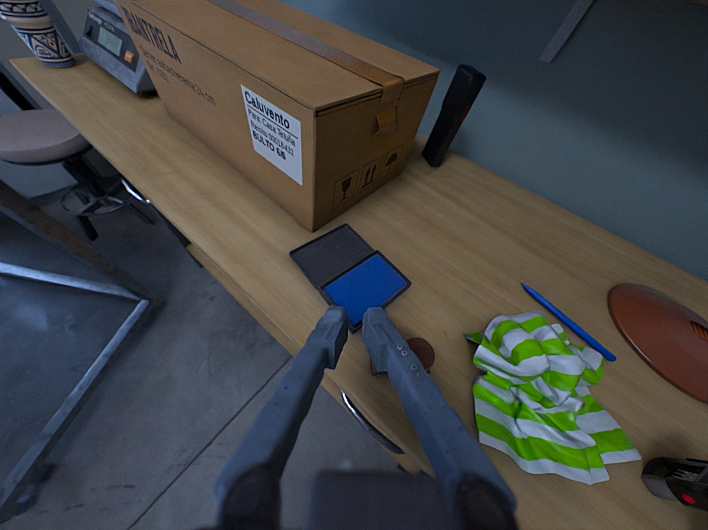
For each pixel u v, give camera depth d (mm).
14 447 762
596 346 295
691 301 380
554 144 447
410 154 519
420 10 454
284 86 212
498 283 340
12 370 873
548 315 320
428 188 453
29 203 552
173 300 1112
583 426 239
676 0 293
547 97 415
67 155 924
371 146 311
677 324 309
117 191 1280
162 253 1246
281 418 97
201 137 415
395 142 359
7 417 799
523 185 520
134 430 828
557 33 363
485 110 483
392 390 237
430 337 276
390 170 416
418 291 311
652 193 404
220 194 359
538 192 510
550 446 205
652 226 428
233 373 975
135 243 1257
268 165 310
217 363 988
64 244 638
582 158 434
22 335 941
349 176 317
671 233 418
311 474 832
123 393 883
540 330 234
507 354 236
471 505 69
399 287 293
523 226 428
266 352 1041
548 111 425
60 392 858
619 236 457
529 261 377
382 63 299
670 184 385
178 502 746
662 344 299
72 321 997
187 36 262
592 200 460
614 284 376
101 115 431
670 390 283
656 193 401
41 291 1047
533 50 393
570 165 450
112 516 710
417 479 51
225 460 819
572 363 204
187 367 963
